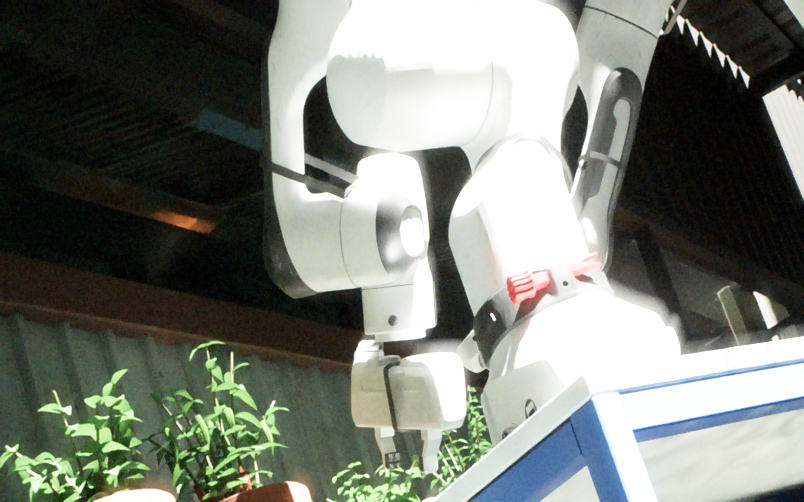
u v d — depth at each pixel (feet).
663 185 16.468
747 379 3.439
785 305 20.506
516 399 3.825
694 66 20.274
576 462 3.185
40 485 5.069
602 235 6.224
